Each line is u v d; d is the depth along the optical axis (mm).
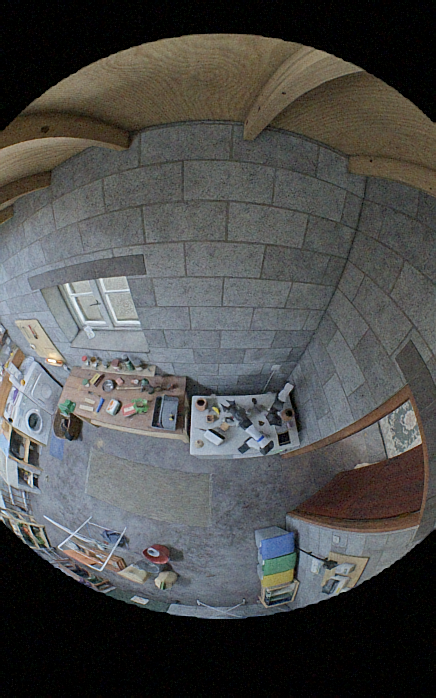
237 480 1617
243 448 1287
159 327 1299
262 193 693
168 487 1472
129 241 831
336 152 449
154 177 603
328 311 1203
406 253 443
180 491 1452
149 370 1585
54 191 468
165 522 1059
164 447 1893
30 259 724
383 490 437
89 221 696
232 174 625
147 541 722
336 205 689
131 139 412
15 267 704
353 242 844
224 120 402
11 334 1280
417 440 1303
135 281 1015
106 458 1588
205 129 437
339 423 929
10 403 959
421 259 356
